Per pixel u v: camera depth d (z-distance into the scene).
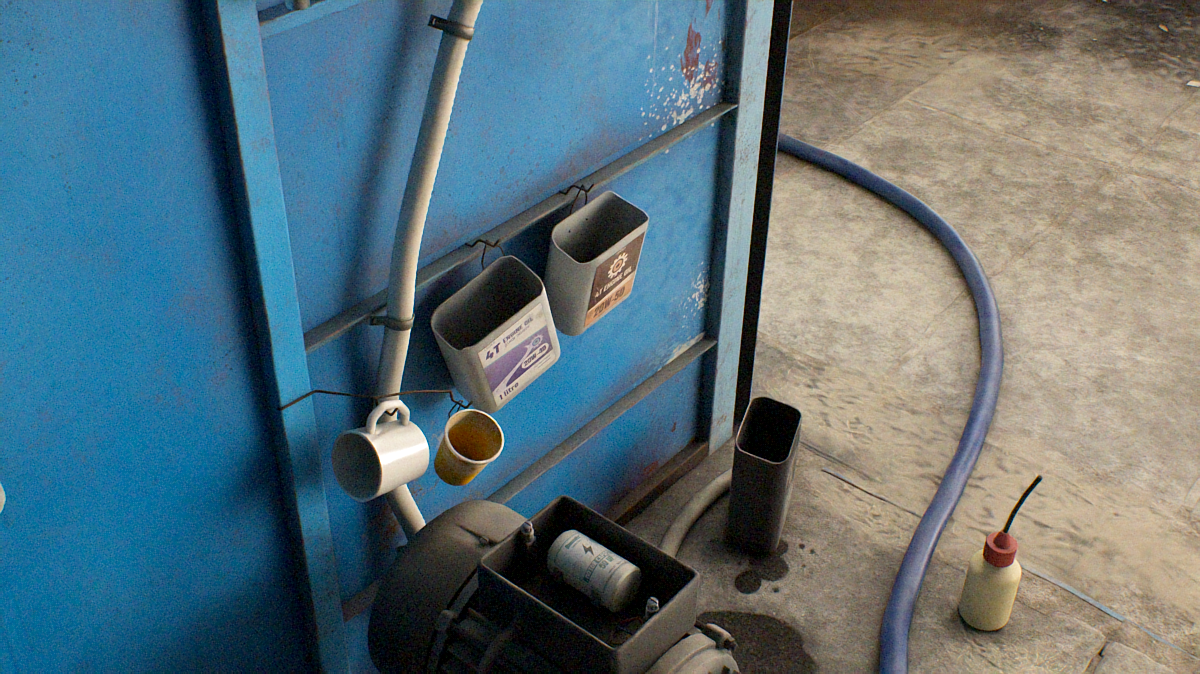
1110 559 1.736
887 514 1.794
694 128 1.509
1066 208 2.500
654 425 1.760
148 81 0.939
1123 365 2.087
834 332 2.145
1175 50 3.129
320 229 1.130
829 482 1.845
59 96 0.889
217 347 1.089
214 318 1.074
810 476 1.854
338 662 1.365
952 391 2.023
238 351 1.110
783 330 2.147
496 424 1.247
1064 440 1.932
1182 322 2.190
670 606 1.100
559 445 1.581
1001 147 2.697
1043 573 1.709
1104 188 2.564
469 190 1.266
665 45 1.432
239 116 0.989
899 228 2.422
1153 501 1.830
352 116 1.108
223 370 1.105
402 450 1.175
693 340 1.752
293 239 1.109
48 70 0.875
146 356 1.034
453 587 1.196
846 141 2.705
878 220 2.444
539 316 1.286
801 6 3.309
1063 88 2.940
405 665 1.212
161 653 1.179
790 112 2.810
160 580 1.143
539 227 1.380
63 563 1.050
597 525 1.190
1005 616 1.616
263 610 1.268
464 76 1.198
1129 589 1.697
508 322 1.253
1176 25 3.258
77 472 1.025
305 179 1.094
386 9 1.091
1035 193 2.542
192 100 0.975
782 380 2.036
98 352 0.996
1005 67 3.027
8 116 0.865
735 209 1.661
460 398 1.387
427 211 1.168
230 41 0.956
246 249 1.062
